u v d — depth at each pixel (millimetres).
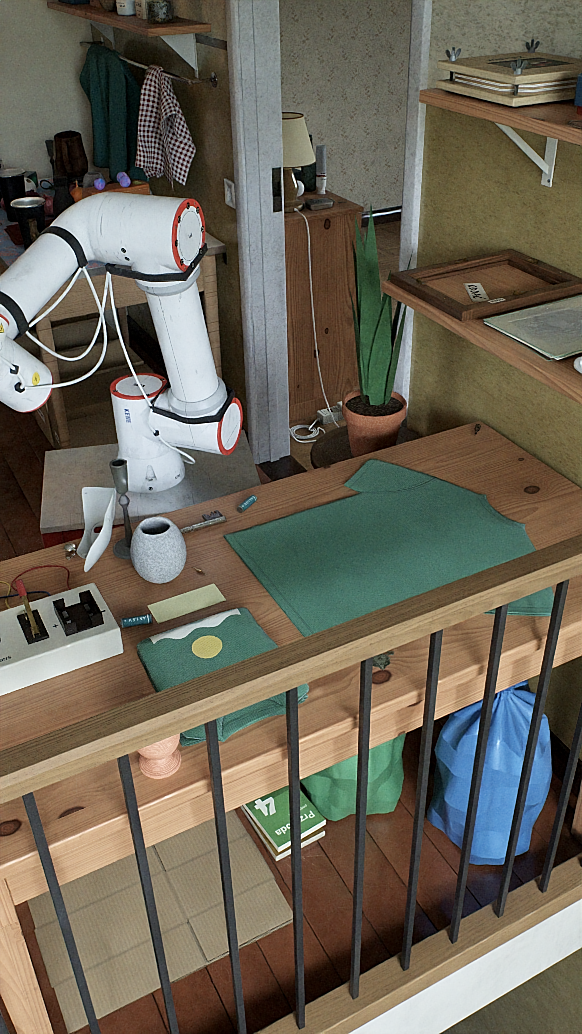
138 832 1111
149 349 4102
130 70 3366
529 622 1427
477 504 1698
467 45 1716
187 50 2796
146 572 1483
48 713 1282
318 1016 1609
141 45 3198
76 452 2015
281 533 1631
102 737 984
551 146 1591
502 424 1950
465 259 1686
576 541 1270
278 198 2821
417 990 1688
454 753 1807
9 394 1226
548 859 1743
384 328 1919
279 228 2875
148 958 1757
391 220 5793
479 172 1788
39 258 1402
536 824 2006
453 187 1873
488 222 1806
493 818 1837
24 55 3559
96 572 1552
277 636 1409
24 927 1823
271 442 3275
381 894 1871
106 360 3620
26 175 3543
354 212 3241
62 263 1430
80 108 3753
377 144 5494
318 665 1084
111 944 1782
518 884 1885
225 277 3108
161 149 3055
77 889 1883
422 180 1960
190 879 1898
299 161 3069
